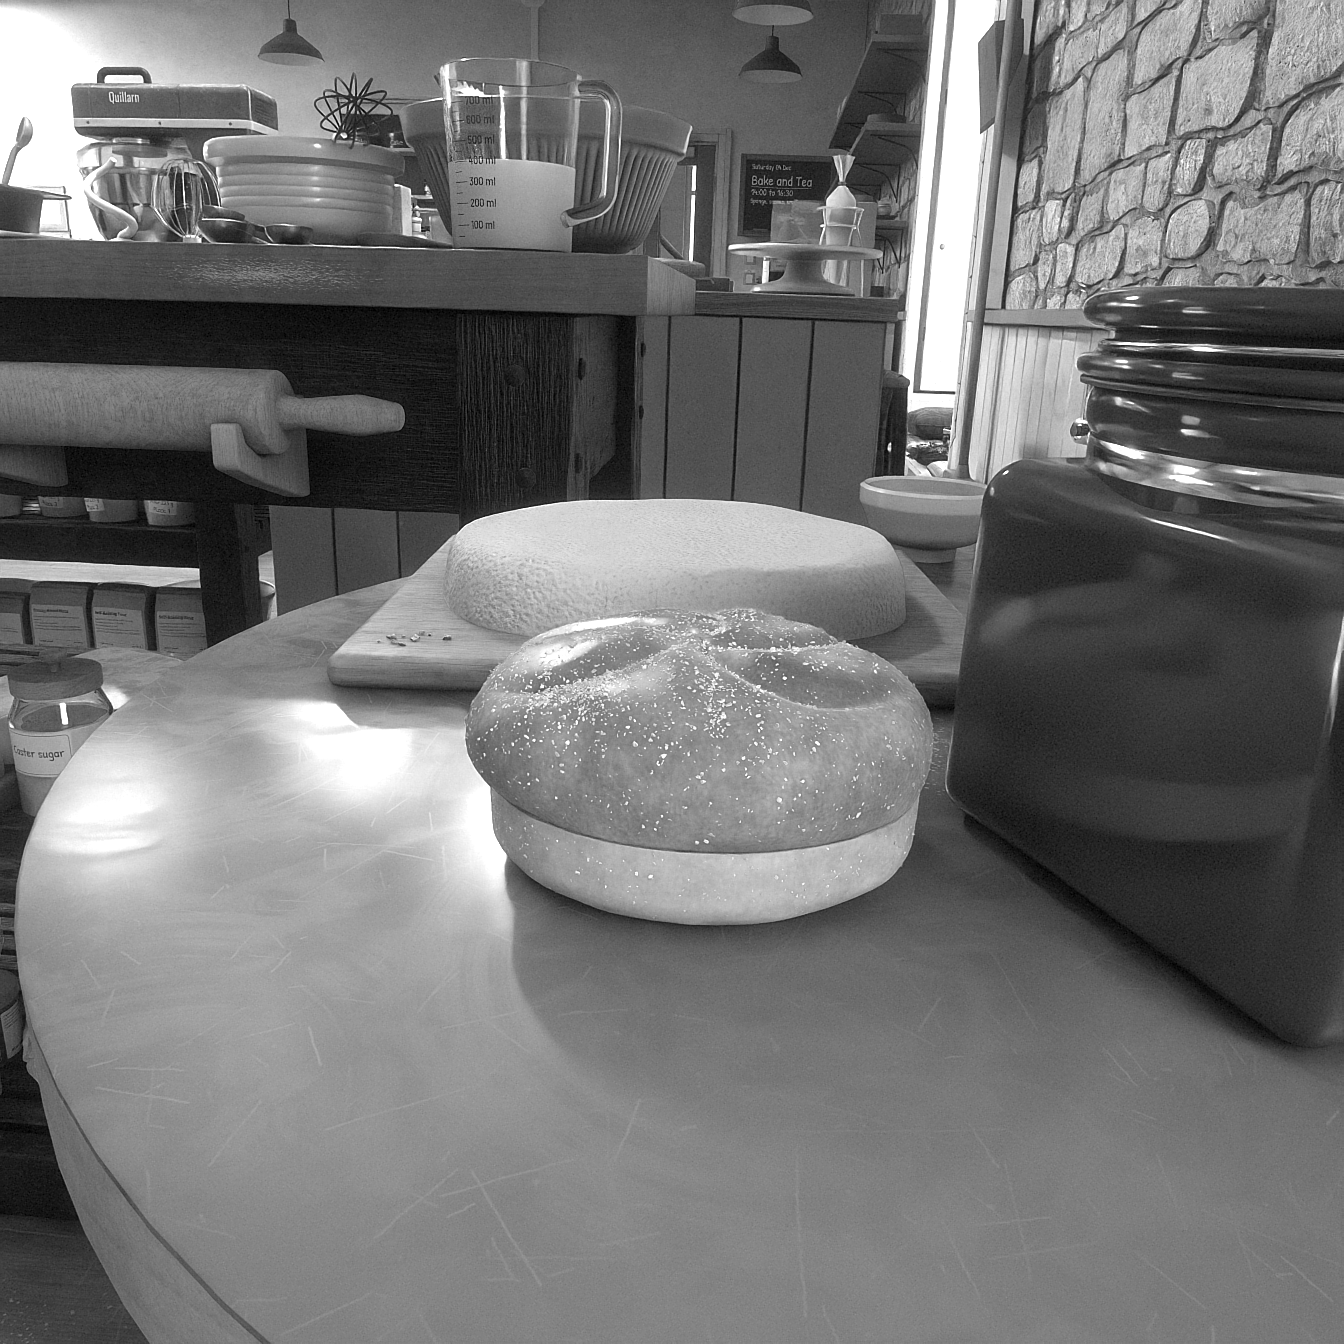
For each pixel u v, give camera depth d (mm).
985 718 271
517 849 243
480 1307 143
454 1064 190
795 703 233
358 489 867
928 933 236
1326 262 1191
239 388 745
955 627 427
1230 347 198
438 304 770
